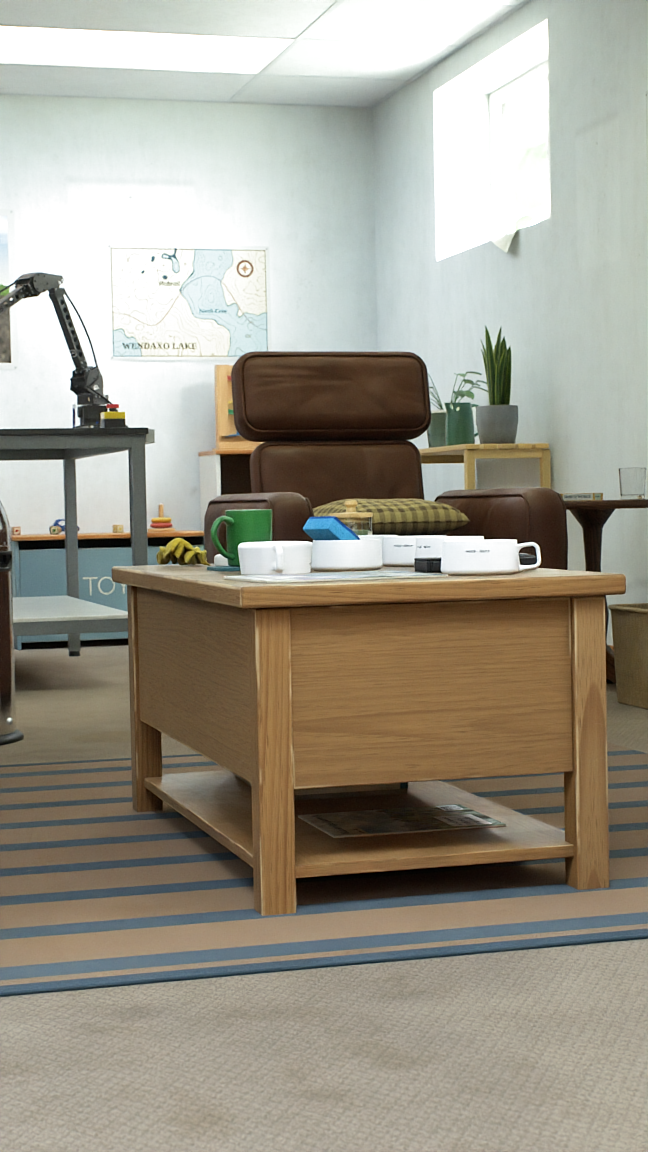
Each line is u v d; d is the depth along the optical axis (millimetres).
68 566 7383
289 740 2652
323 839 2879
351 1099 1844
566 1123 1759
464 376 7083
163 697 3341
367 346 8602
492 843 2816
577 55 6400
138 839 3278
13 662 4762
